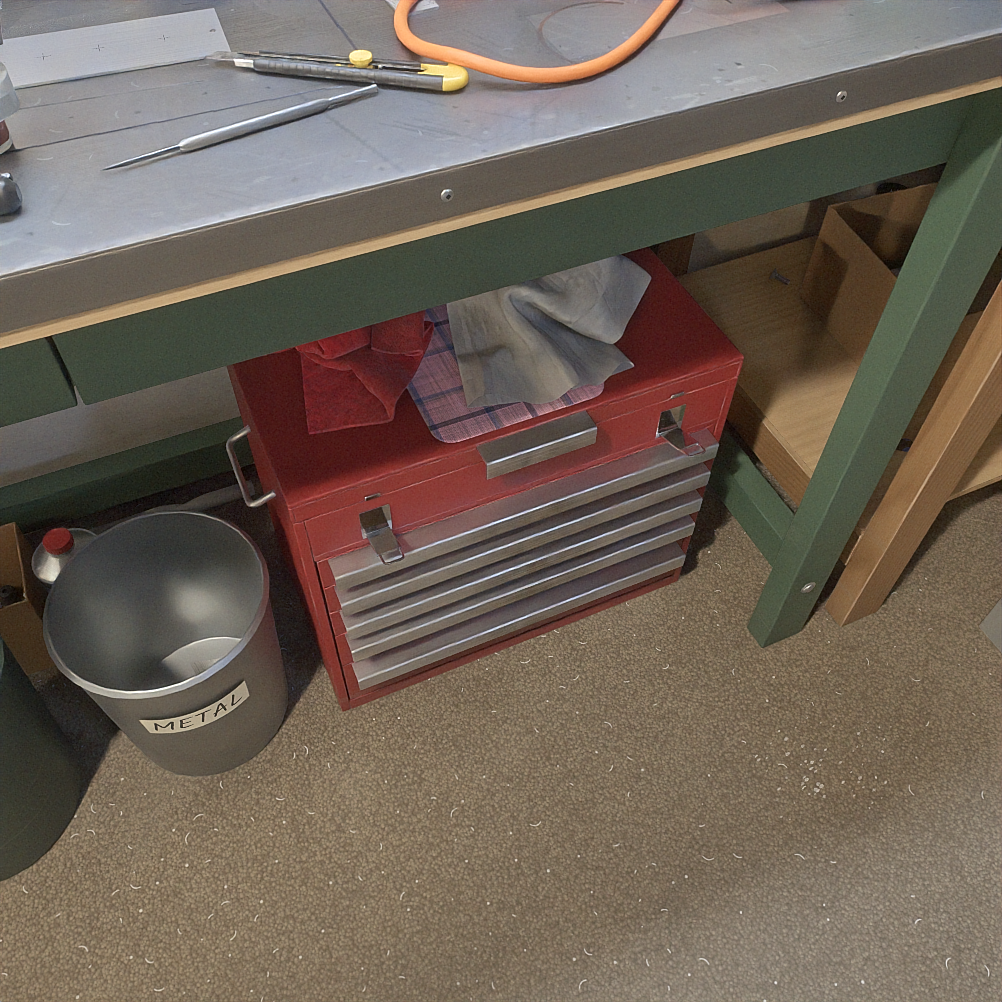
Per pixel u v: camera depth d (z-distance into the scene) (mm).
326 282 576
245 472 1458
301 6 569
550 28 555
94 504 1265
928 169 1636
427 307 625
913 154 715
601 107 502
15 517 1224
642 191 628
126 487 1266
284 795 1147
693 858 1107
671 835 1123
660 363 994
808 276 1423
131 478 1258
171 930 1052
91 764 1169
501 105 502
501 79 519
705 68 528
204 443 1275
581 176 507
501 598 1113
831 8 574
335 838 1116
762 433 1323
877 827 1131
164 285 450
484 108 500
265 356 994
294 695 1229
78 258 422
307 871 1093
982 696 1239
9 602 1265
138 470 1253
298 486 887
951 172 736
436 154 473
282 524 1076
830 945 1050
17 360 527
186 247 440
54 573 1168
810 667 1262
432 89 508
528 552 1088
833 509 1039
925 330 838
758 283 1476
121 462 1253
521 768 1172
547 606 1184
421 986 1020
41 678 1240
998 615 1259
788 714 1220
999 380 937
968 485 1230
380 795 1149
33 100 500
